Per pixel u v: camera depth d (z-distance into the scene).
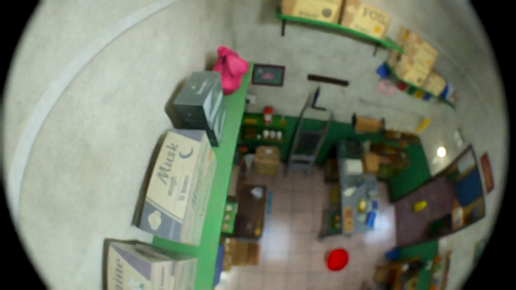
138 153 0.379
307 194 2.615
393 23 0.812
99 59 0.198
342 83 1.469
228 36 1.088
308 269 1.908
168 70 0.473
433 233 1.614
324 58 1.310
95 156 0.227
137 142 0.373
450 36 0.504
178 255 0.348
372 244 1.995
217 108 0.553
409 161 2.043
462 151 0.835
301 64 1.407
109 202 0.258
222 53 0.652
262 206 1.763
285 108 1.899
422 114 1.500
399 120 1.711
